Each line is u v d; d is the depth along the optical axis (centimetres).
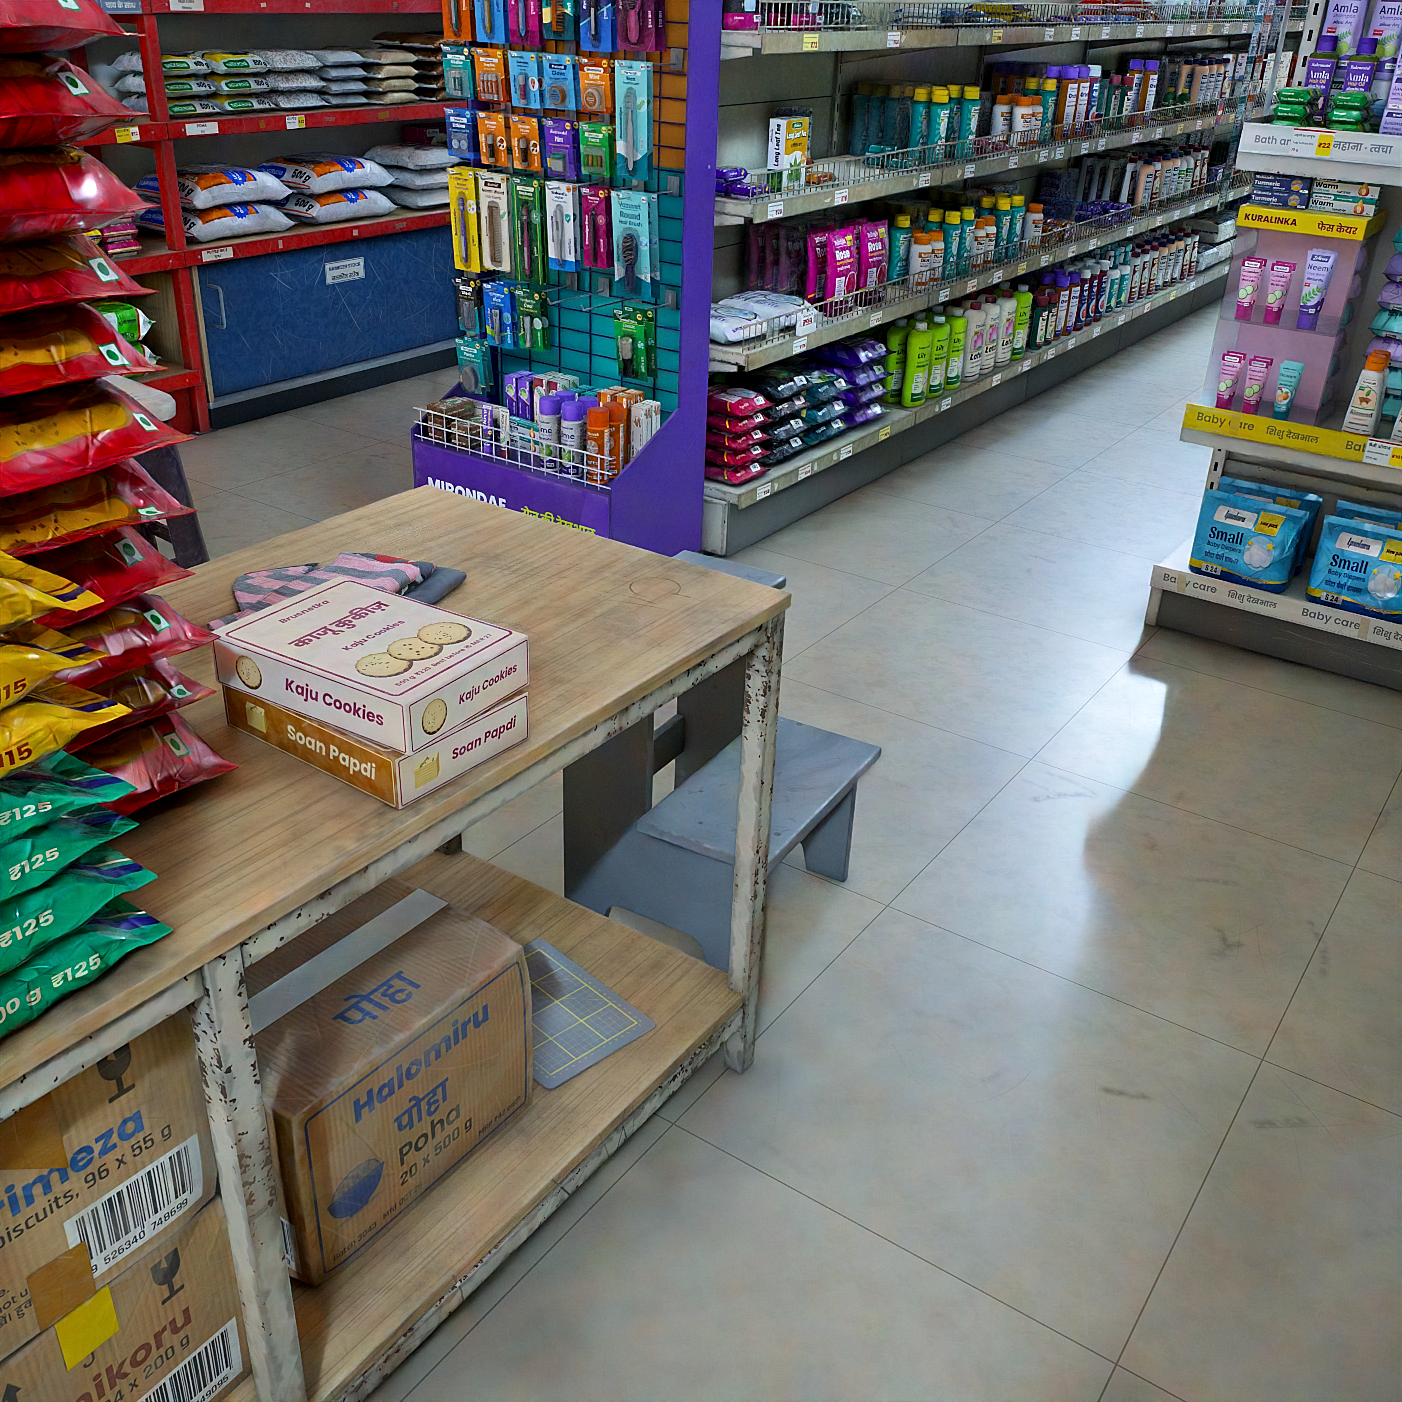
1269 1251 166.9
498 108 332.8
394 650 119.8
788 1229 167.1
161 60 384.6
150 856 108.6
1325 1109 188.5
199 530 310.7
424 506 179.8
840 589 341.2
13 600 80.8
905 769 265.0
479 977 148.2
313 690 117.0
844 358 391.3
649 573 162.8
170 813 114.1
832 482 392.6
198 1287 122.0
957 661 307.7
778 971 210.1
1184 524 391.7
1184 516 397.6
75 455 99.2
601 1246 163.9
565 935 193.8
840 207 416.3
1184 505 406.0
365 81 455.9
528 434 339.1
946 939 218.6
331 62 435.4
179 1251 118.8
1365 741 281.8
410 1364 149.3
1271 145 275.7
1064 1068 193.7
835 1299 158.6
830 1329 155.0
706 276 320.0
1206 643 321.1
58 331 99.9
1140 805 256.6
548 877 229.5
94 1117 106.0
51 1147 103.3
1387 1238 169.3
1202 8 538.6
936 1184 174.2
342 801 116.6
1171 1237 168.2
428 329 501.8
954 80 452.9
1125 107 500.5
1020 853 241.0
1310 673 309.0
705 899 202.9
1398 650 299.2
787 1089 188.0
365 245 466.5
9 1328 105.6
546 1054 172.1
